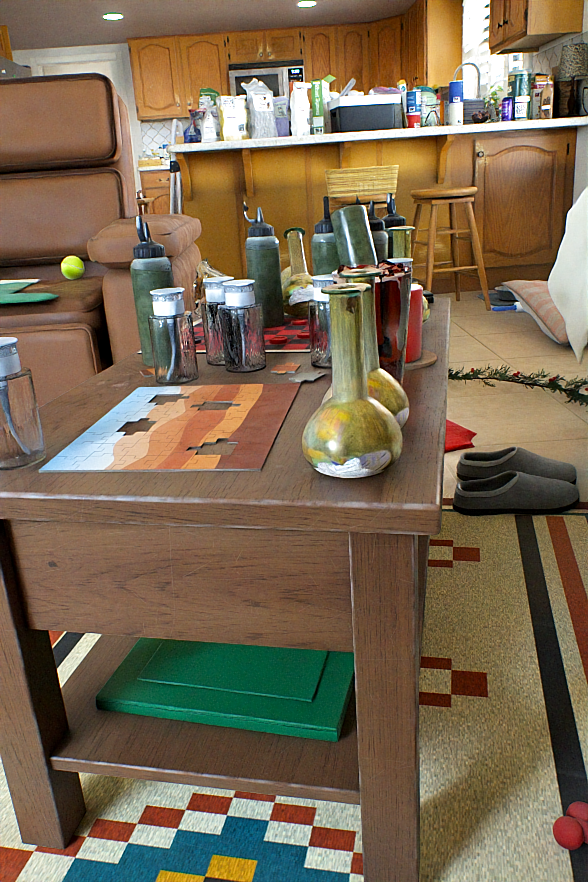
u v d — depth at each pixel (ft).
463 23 19.954
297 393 2.951
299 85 12.381
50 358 5.567
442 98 23.267
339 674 2.886
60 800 2.727
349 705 2.801
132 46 24.110
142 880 2.625
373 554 2.057
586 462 5.997
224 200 13.742
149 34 23.851
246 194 13.721
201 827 2.824
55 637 4.097
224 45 24.231
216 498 2.027
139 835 2.808
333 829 2.776
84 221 7.215
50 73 32.074
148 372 3.415
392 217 4.178
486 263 14.251
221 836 2.779
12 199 7.192
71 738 2.729
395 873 2.458
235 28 23.837
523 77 12.508
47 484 2.200
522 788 2.900
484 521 5.089
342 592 2.190
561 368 8.735
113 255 5.356
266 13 21.985
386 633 2.139
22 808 2.730
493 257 14.217
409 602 2.087
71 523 2.306
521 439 6.590
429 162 13.649
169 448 2.408
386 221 4.181
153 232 5.386
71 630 2.458
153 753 2.630
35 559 2.385
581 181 13.569
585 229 5.019
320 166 13.602
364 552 2.061
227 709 2.737
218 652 3.056
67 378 5.614
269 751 2.603
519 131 13.526
